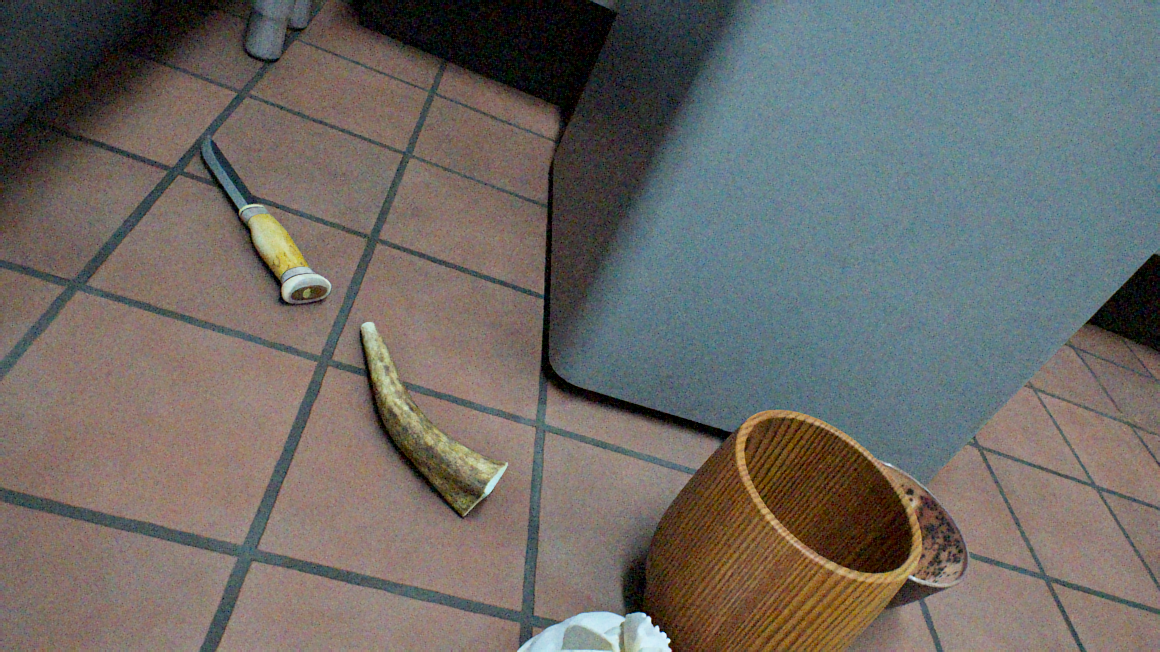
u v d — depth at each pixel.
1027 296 0.572
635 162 0.555
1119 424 1.008
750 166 0.502
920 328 0.586
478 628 0.445
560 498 0.540
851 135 0.493
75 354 0.469
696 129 0.491
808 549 0.393
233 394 0.494
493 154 0.861
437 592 0.451
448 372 0.585
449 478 0.488
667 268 0.545
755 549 0.403
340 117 0.789
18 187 0.548
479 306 0.657
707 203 0.517
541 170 0.879
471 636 0.440
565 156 0.811
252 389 0.502
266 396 0.503
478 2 0.951
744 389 0.615
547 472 0.552
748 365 0.600
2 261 0.497
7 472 0.403
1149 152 0.508
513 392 0.598
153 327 0.507
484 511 0.506
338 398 0.525
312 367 0.536
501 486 0.526
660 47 0.588
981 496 0.754
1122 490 0.879
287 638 0.399
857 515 0.486
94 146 0.610
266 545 0.430
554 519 0.524
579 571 0.501
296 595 0.417
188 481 0.439
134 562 0.396
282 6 0.774
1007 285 0.566
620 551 0.527
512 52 0.987
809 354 0.596
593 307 0.571
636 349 0.587
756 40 0.457
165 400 0.471
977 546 0.693
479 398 0.579
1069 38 0.462
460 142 0.851
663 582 0.451
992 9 0.450
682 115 0.496
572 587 0.490
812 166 0.504
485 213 0.767
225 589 0.404
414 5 0.952
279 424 0.491
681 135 0.498
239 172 0.659
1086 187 0.521
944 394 0.626
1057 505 0.799
